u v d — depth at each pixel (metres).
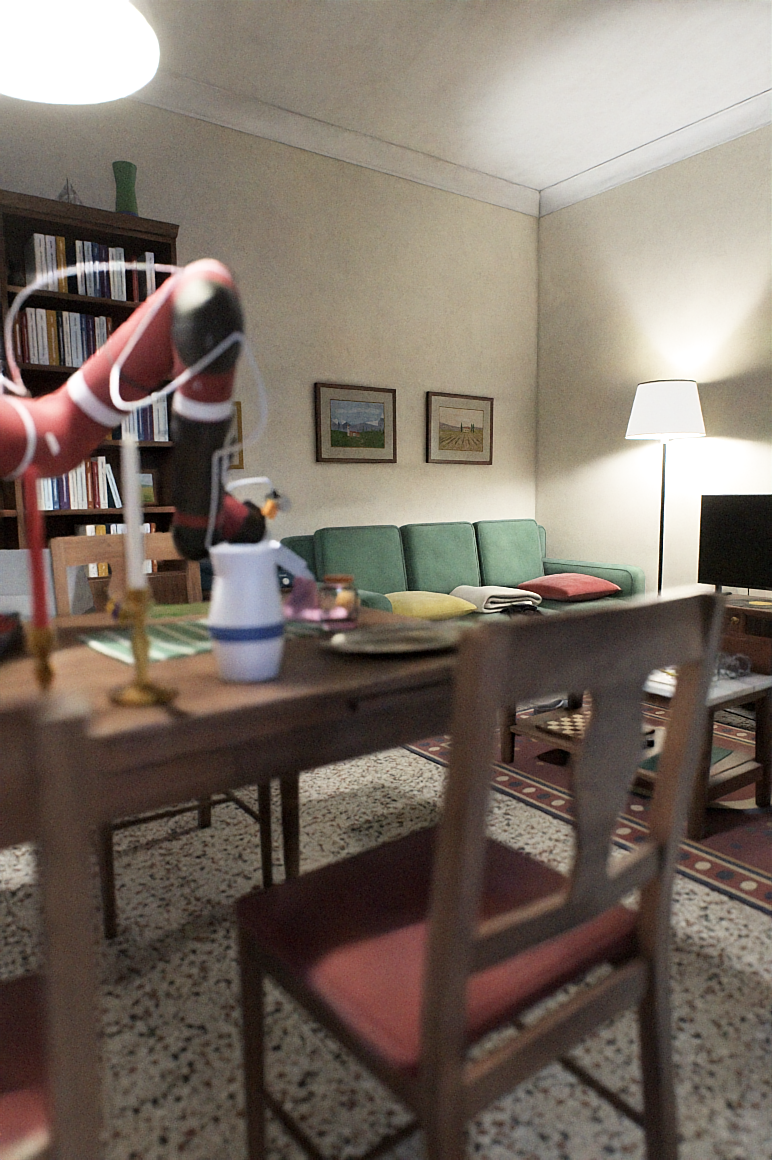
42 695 0.443
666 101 3.439
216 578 1.091
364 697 1.089
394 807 2.440
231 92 3.313
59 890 0.459
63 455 1.285
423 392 4.218
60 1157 0.506
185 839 2.232
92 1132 0.515
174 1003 1.517
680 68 3.169
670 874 0.954
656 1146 0.984
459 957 0.716
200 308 1.059
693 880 1.960
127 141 3.176
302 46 2.981
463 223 4.272
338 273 3.829
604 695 0.744
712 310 3.749
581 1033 0.885
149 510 3.078
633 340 4.134
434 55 3.053
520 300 4.586
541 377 4.698
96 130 3.101
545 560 4.583
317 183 3.713
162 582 3.110
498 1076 0.797
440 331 4.248
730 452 3.733
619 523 4.309
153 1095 1.286
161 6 2.725
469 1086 0.770
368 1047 0.806
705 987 1.546
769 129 3.453
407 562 3.950
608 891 0.849
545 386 4.677
